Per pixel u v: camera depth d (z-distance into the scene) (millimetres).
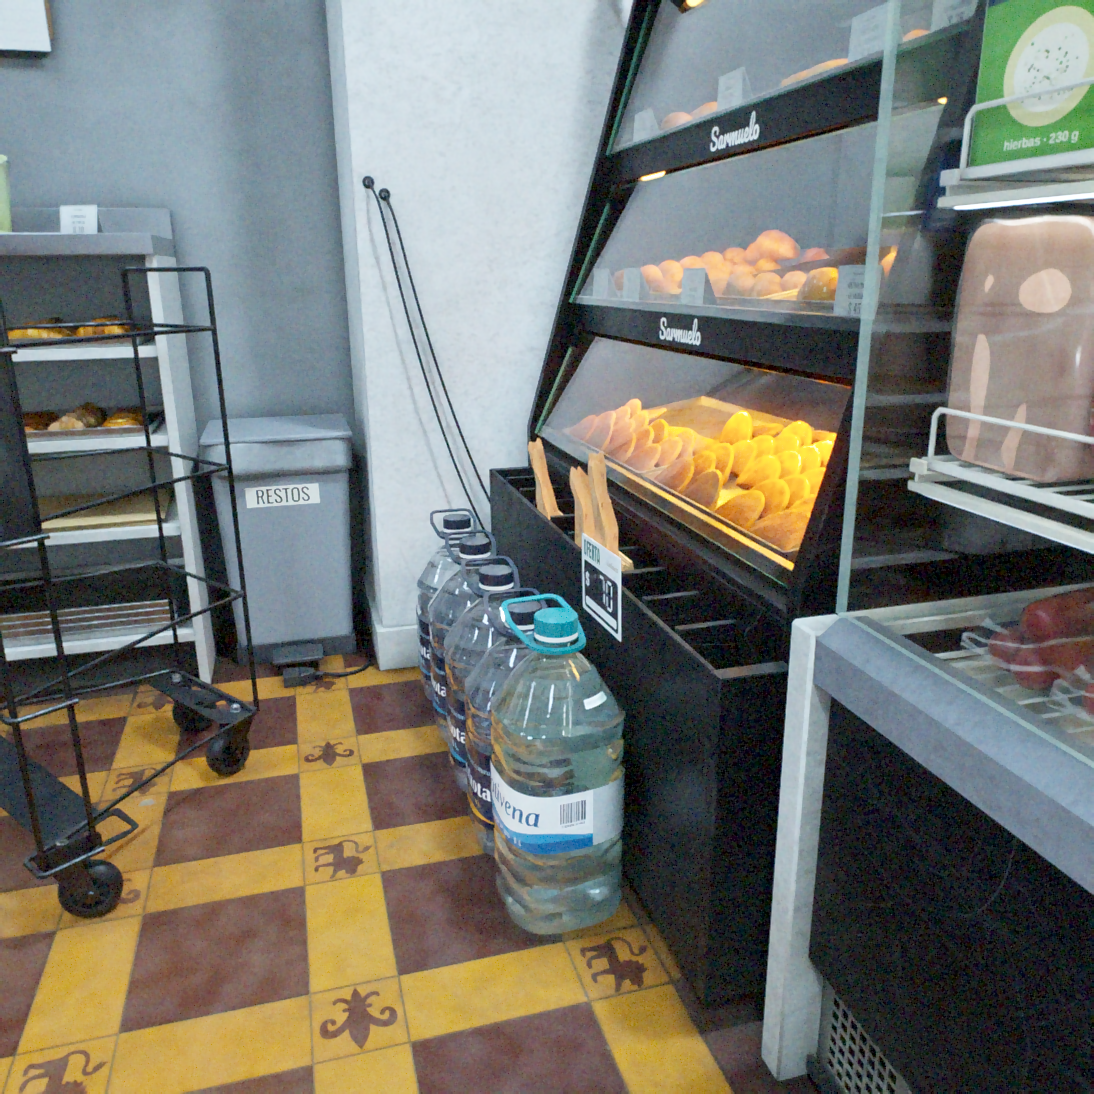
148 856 1289
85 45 1761
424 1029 989
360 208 1636
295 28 1849
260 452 1780
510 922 1150
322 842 1316
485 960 1087
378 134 1611
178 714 1605
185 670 1868
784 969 869
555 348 1730
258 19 1827
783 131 1108
